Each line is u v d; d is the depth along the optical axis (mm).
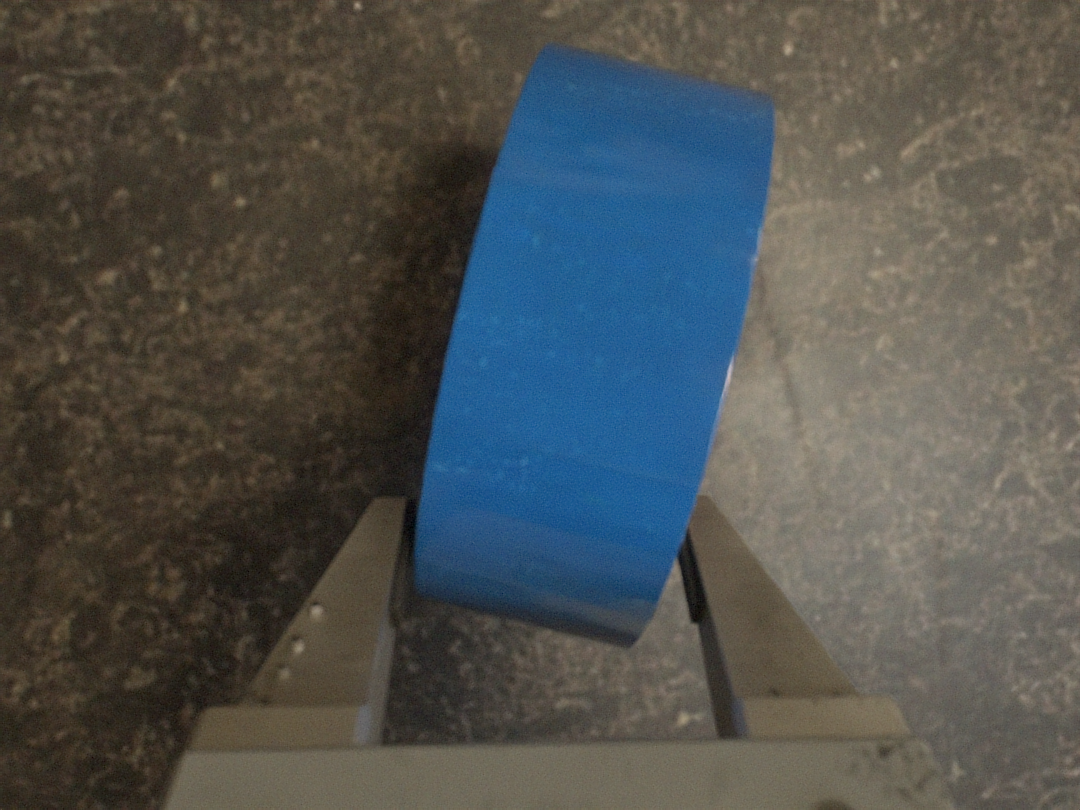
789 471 340
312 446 332
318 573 337
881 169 331
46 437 328
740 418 338
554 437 161
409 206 325
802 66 326
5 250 321
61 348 325
